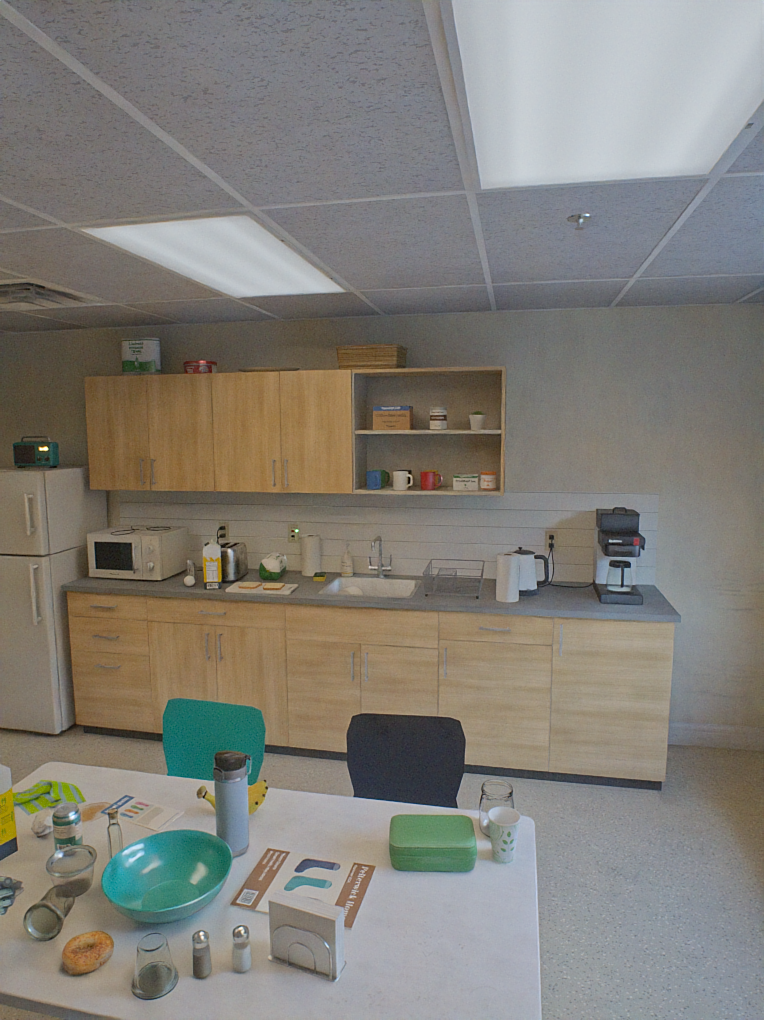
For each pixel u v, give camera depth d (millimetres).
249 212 1893
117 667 3689
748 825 2941
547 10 960
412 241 2246
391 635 3372
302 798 1884
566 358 3605
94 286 2912
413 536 3895
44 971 1266
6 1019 1972
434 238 2210
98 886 1513
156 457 3821
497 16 976
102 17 979
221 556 3719
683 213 1924
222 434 3719
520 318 3630
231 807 1598
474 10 961
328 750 3523
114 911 1433
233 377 3666
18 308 3160
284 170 1604
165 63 1113
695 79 1153
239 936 1258
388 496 3897
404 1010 1183
